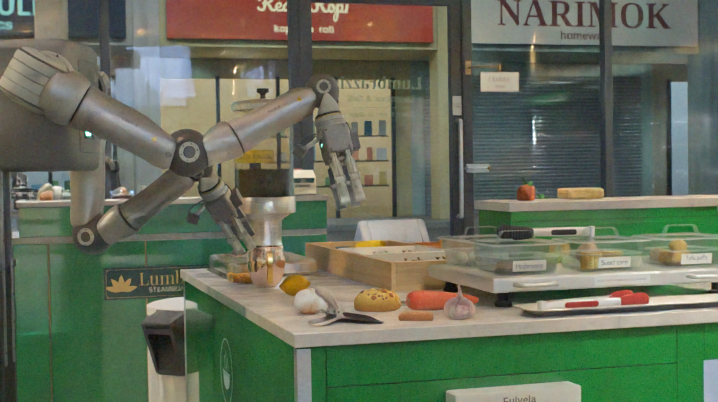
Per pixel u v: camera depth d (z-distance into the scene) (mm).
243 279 2931
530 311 2233
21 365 4551
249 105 3117
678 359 2266
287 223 4842
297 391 2048
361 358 2080
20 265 4540
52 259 4574
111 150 6265
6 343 2489
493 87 6780
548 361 2186
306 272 3130
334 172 2361
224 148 2337
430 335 2104
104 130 2282
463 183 6860
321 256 3310
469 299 2353
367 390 2085
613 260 2445
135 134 2289
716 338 2290
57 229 4576
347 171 2428
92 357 4628
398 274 2713
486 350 2149
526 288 2355
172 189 2682
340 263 3122
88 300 4618
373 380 2088
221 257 3259
